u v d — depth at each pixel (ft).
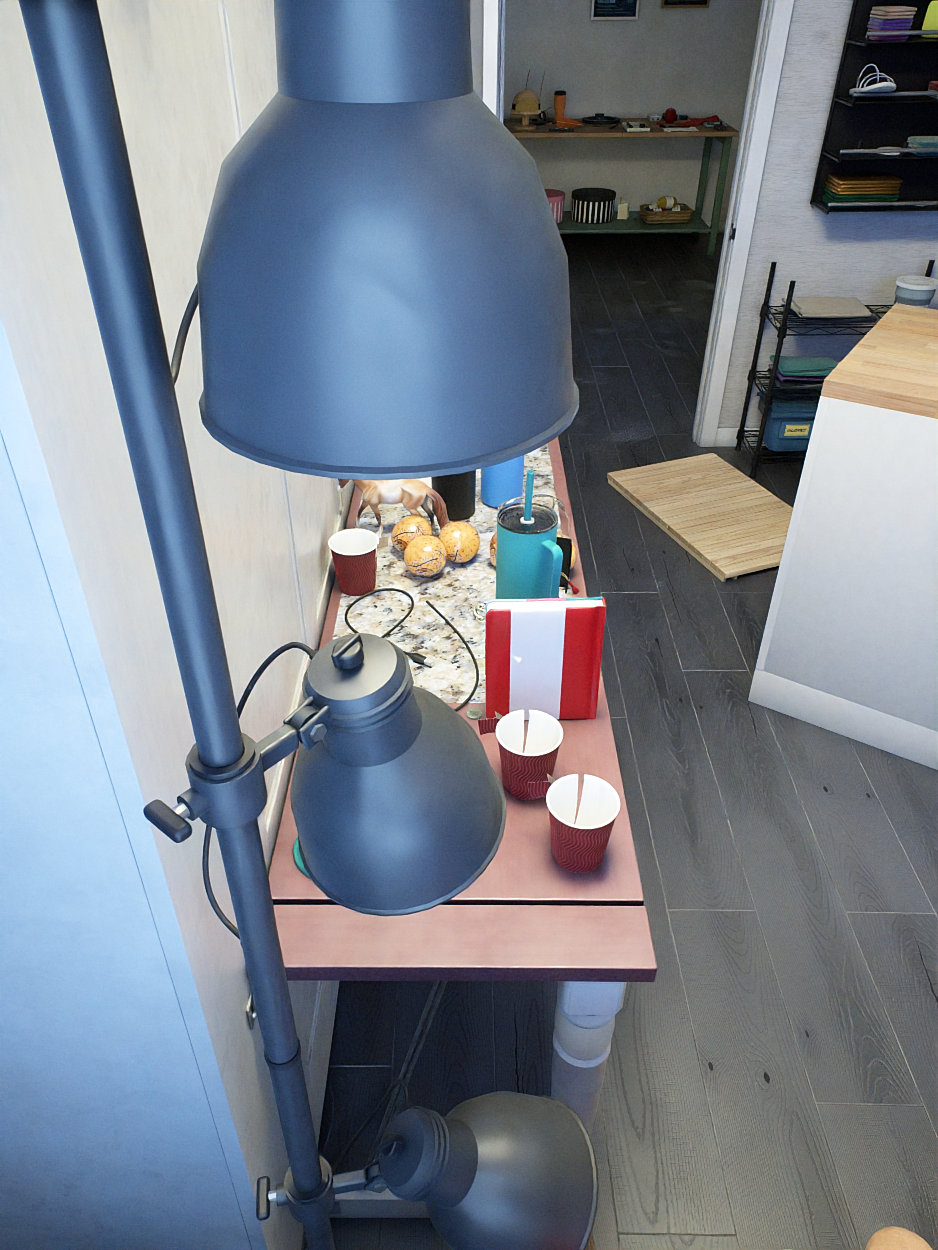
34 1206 3.642
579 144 21.814
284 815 4.013
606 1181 5.152
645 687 8.618
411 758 2.014
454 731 2.114
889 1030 5.877
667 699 8.478
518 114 20.995
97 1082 3.124
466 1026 5.881
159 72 2.546
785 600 7.743
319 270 1.011
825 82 10.409
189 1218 3.710
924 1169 5.222
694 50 20.748
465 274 1.029
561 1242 2.742
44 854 2.461
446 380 1.065
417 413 1.073
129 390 1.276
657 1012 5.962
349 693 1.877
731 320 11.872
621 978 3.445
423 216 1.002
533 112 19.731
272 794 3.950
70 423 1.912
